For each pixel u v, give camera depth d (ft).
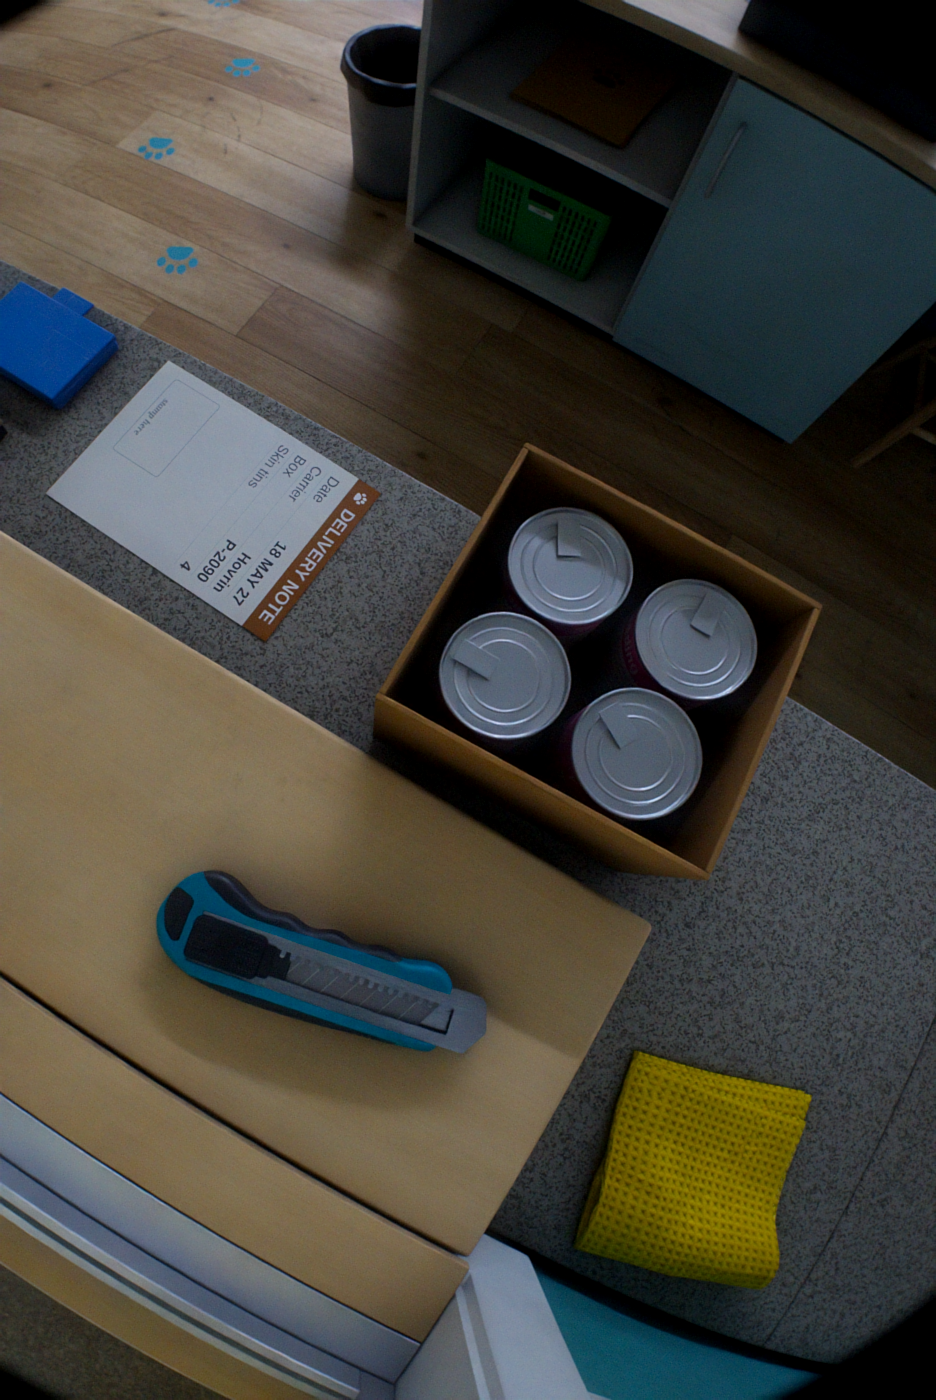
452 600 1.526
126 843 1.287
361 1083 1.227
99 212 5.284
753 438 5.239
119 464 1.700
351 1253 1.138
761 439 5.244
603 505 1.352
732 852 1.604
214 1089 1.205
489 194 4.709
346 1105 1.216
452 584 1.292
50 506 1.664
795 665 1.258
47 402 1.708
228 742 1.342
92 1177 1.133
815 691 4.817
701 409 5.258
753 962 1.552
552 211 4.593
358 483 1.734
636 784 1.254
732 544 5.017
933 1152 1.477
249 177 5.460
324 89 5.771
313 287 5.240
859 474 5.255
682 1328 1.416
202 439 1.728
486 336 5.251
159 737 1.334
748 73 2.918
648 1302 1.369
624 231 5.211
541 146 5.340
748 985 1.540
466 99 3.978
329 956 1.209
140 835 1.292
